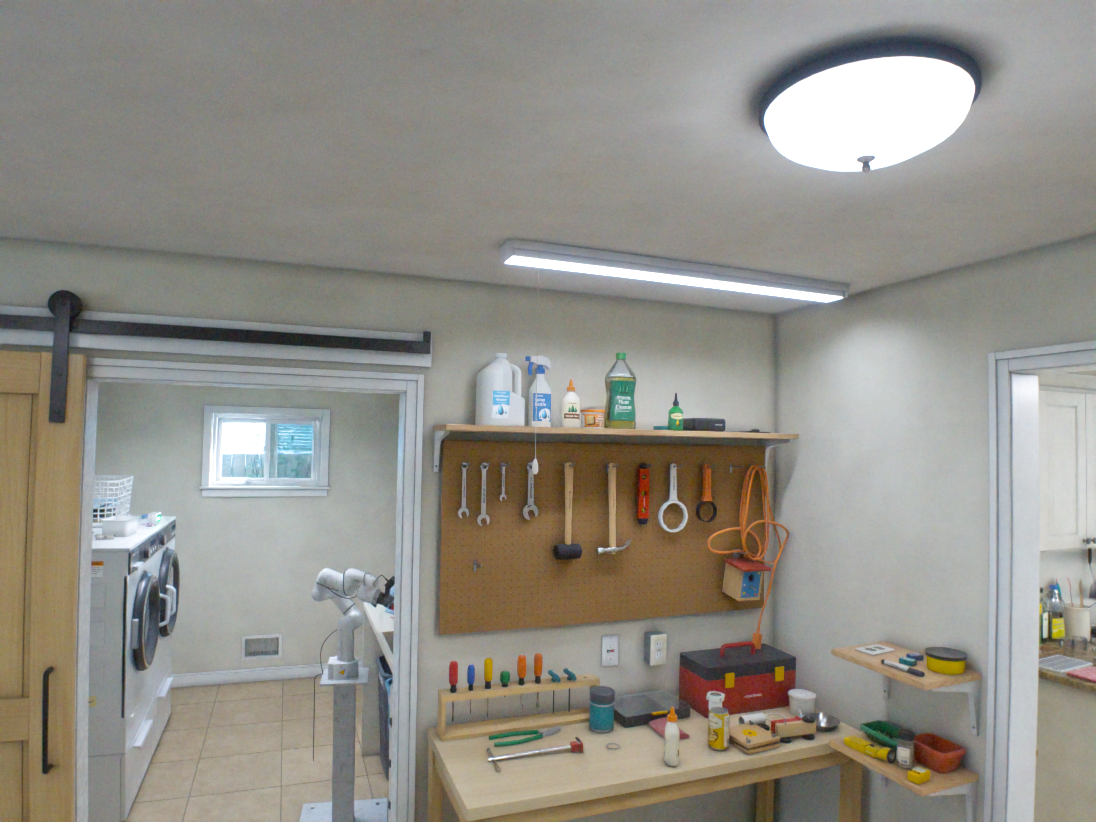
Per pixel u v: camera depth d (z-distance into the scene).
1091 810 2.637
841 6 0.842
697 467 2.659
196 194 1.558
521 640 2.419
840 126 0.990
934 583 2.100
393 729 2.326
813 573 2.602
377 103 1.127
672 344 2.681
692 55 0.968
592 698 2.280
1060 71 0.959
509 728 2.254
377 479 5.507
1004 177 1.355
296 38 0.939
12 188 1.511
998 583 1.892
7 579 1.846
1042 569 3.425
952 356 2.071
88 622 2.037
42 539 1.867
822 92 0.961
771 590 2.807
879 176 1.380
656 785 1.964
